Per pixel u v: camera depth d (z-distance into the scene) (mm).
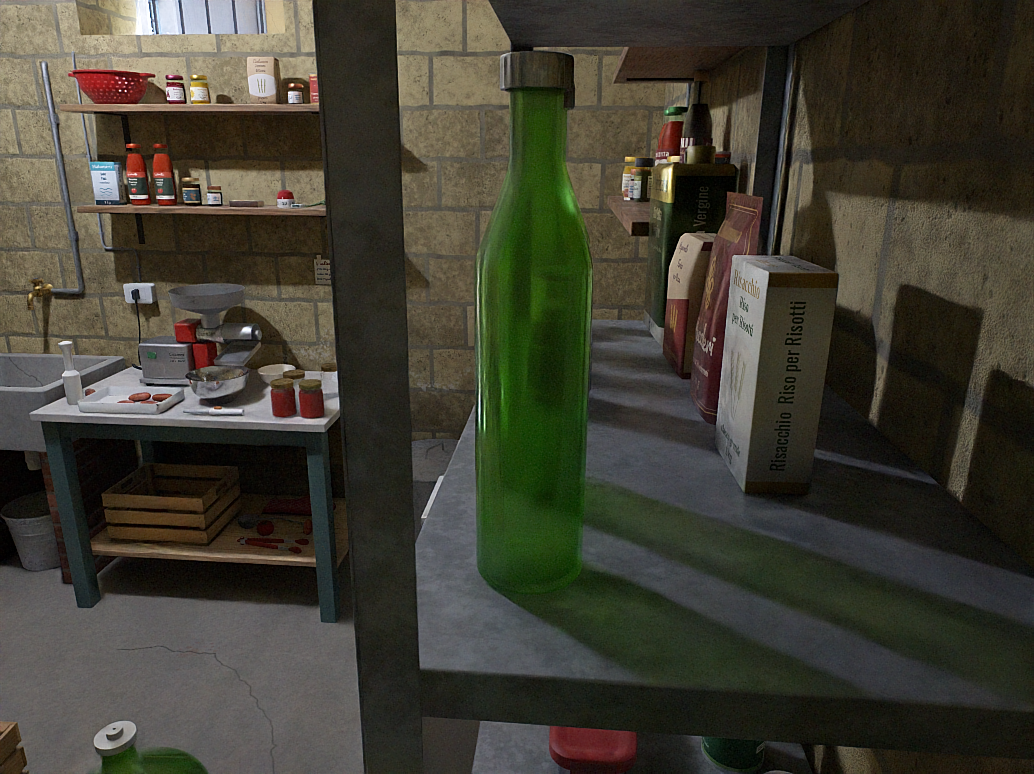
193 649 2519
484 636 382
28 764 2035
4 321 3082
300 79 2687
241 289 2833
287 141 2758
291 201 2704
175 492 3120
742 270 564
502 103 2650
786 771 770
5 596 2816
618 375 854
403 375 310
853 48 812
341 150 285
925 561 457
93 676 2384
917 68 656
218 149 2789
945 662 364
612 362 910
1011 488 497
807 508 527
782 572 444
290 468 3169
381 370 310
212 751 2084
